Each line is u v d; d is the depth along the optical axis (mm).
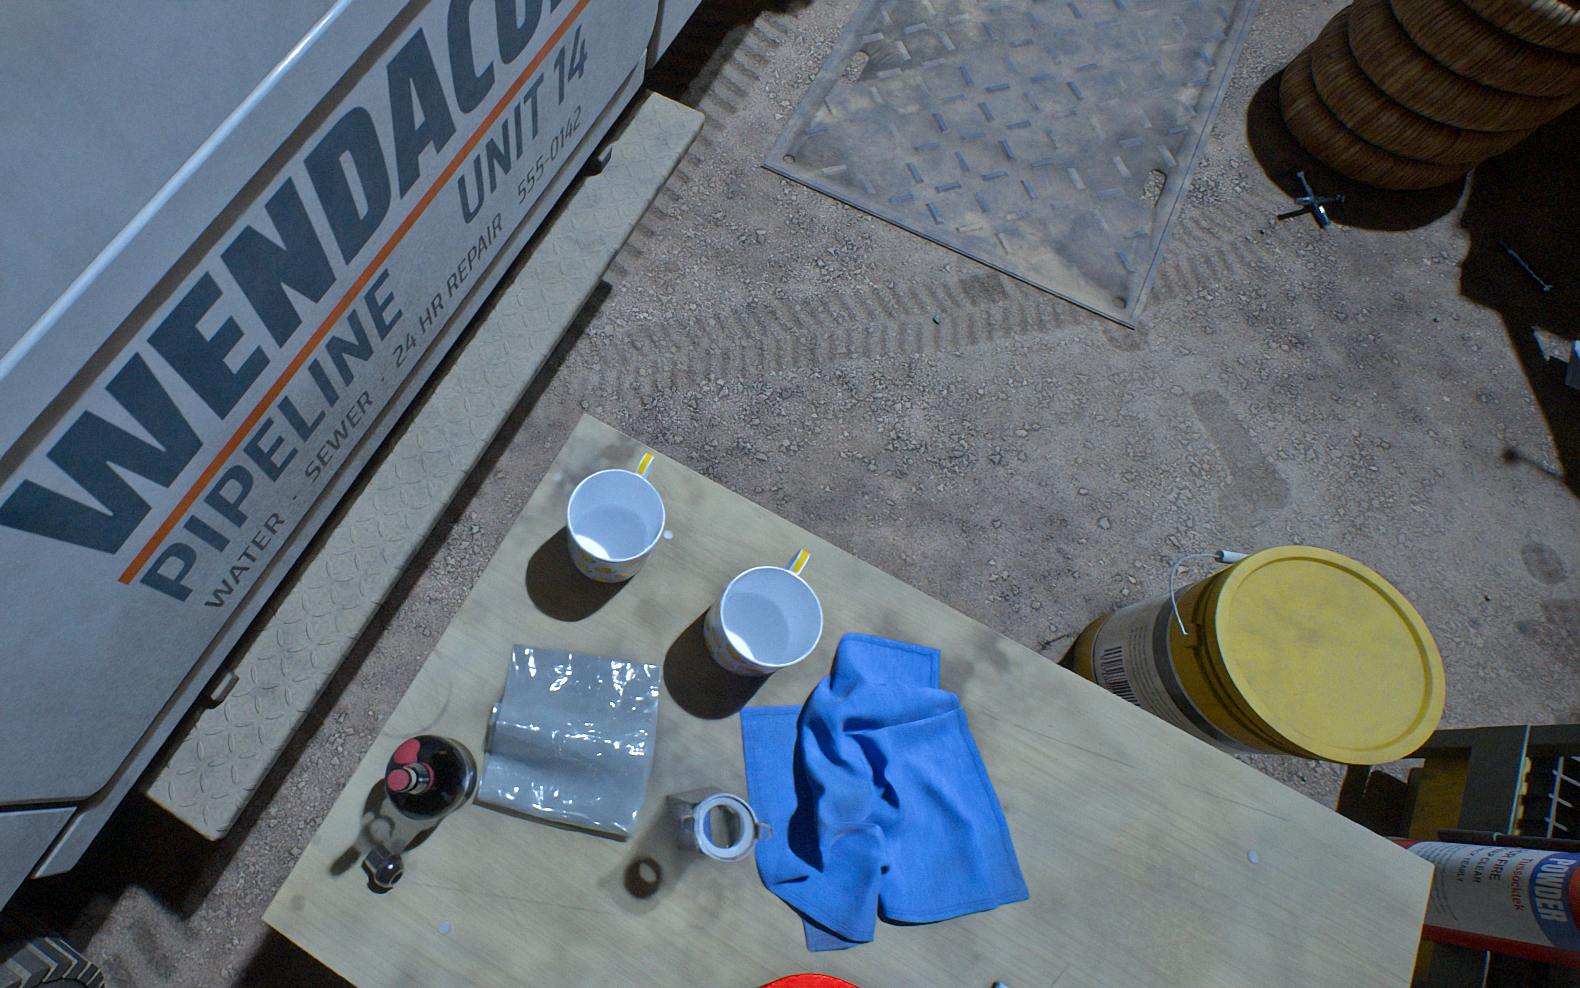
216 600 859
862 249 1781
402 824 638
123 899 1340
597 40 1014
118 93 456
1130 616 1355
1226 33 1992
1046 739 660
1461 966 1094
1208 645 1129
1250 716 1093
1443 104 1620
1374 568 1534
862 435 1627
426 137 768
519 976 602
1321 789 1398
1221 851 631
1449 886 1015
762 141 1883
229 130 537
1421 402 1652
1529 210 1816
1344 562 1151
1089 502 1579
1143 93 1922
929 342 1701
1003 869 626
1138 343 1700
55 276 479
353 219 728
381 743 659
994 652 684
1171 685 1221
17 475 529
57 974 999
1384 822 1380
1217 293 1741
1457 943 1037
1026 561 1538
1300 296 1739
